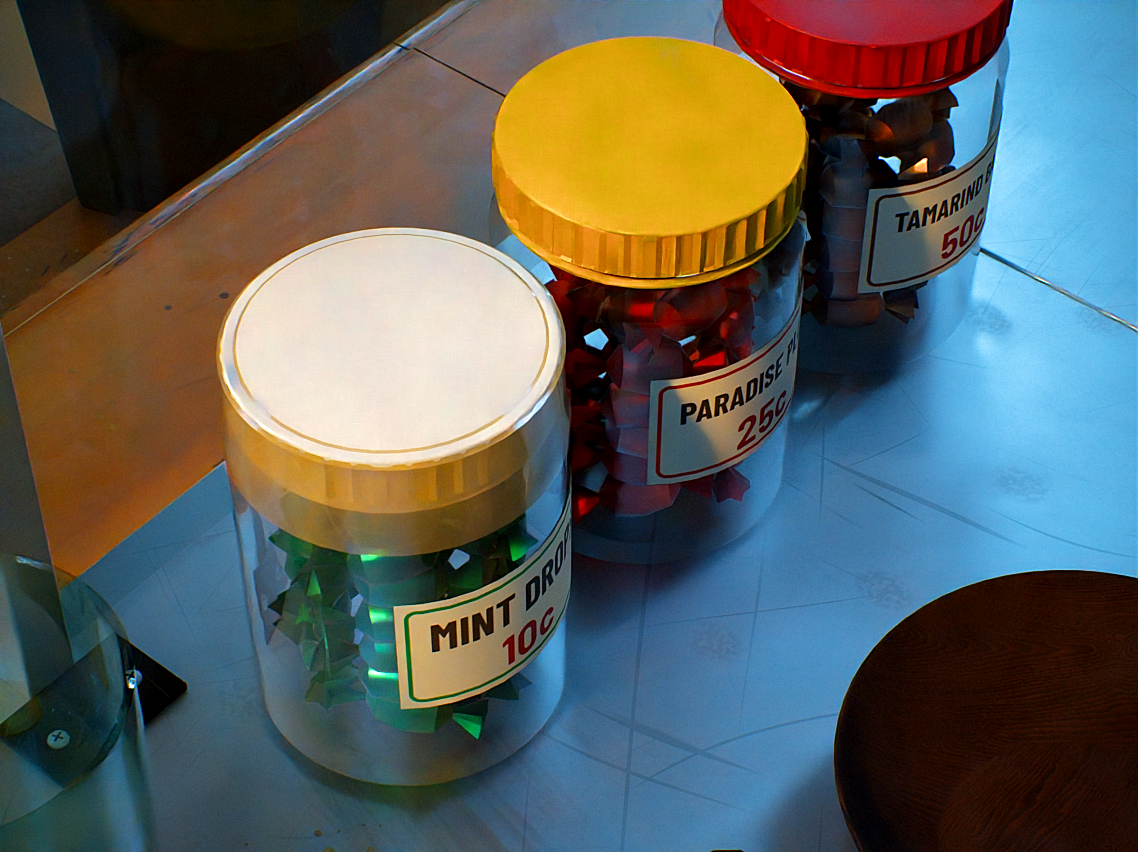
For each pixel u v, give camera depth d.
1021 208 1.131
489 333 0.828
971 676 0.917
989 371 1.059
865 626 0.963
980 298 1.090
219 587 0.974
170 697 0.933
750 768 0.916
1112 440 1.031
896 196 0.982
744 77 0.919
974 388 1.052
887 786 0.885
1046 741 0.923
